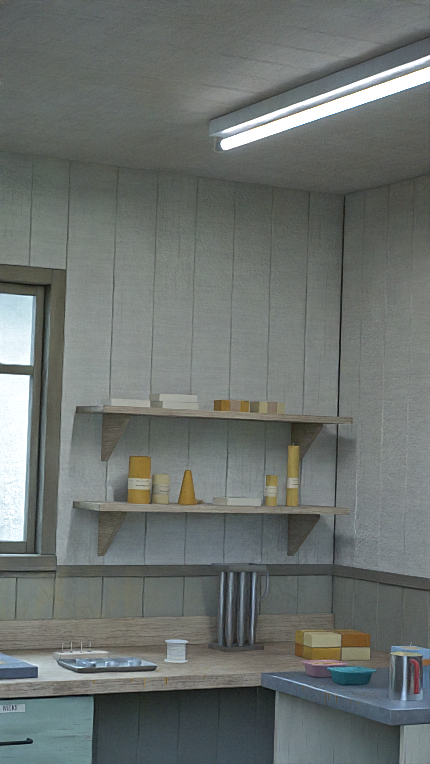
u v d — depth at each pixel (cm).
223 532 503.8
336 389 525.9
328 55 346.7
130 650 474.2
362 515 509.0
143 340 492.0
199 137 440.8
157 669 434.3
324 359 524.0
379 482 501.1
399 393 493.6
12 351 643.3
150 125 426.7
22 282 475.2
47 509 474.6
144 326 492.3
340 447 523.5
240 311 509.1
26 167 474.7
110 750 482.8
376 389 505.5
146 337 492.5
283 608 513.8
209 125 416.7
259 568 486.3
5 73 373.4
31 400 479.1
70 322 480.3
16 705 403.6
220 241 506.2
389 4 306.6
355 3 306.7
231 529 505.2
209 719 499.5
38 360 479.9
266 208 514.8
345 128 422.3
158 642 489.1
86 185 484.1
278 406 497.1
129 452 488.6
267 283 514.2
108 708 482.8
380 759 450.8
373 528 502.8
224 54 349.2
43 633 470.9
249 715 506.5
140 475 472.3
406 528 486.0
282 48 342.1
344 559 517.5
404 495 488.1
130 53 350.6
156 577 491.9
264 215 514.4
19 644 467.1
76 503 475.8
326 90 363.7
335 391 525.7
